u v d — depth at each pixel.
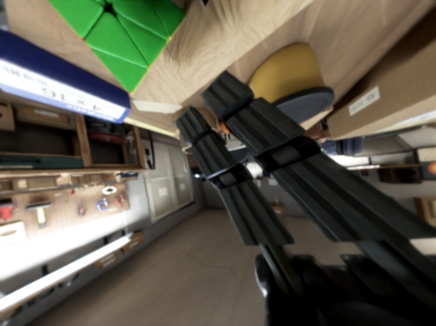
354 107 0.176
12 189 0.568
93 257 0.856
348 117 0.193
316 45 0.103
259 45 0.098
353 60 0.124
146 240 1.487
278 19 0.082
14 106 0.661
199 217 2.225
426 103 0.106
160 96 0.145
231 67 0.116
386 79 0.126
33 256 0.808
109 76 0.110
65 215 0.948
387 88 0.126
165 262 1.146
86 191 1.080
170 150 2.229
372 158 1.302
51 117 0.729
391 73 0.120
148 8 0.063
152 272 1.042
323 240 1.206
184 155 2.570
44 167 0.625
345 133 0.210
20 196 0.796
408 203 1.195
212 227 1.763
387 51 0.118
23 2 0.062
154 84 0.126
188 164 2.564
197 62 0.106
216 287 0.842
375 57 0.123
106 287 0.943
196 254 1.211
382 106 0.136
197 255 1.194
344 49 0.110
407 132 1.044
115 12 0.059
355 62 0.127
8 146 0.802
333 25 0.089
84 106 0.116
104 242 1.135
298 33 0.092
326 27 0.090
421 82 0.100
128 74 0.068
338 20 0.086
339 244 1.125
